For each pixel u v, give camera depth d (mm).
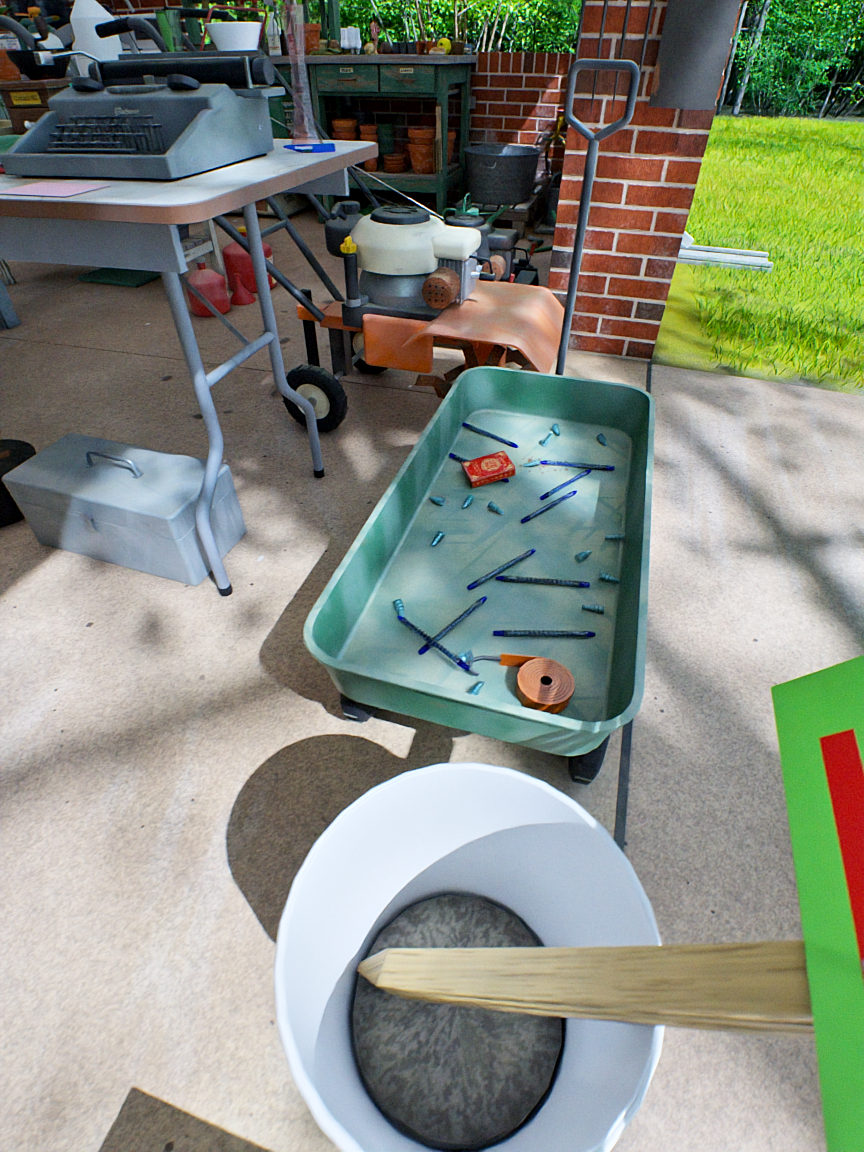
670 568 1288
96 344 2220
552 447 1200
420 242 1394
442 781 553
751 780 920
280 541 1343
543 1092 586
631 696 641
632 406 1210
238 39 910
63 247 734
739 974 331
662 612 1189
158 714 999
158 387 1937
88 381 1975
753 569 1290
